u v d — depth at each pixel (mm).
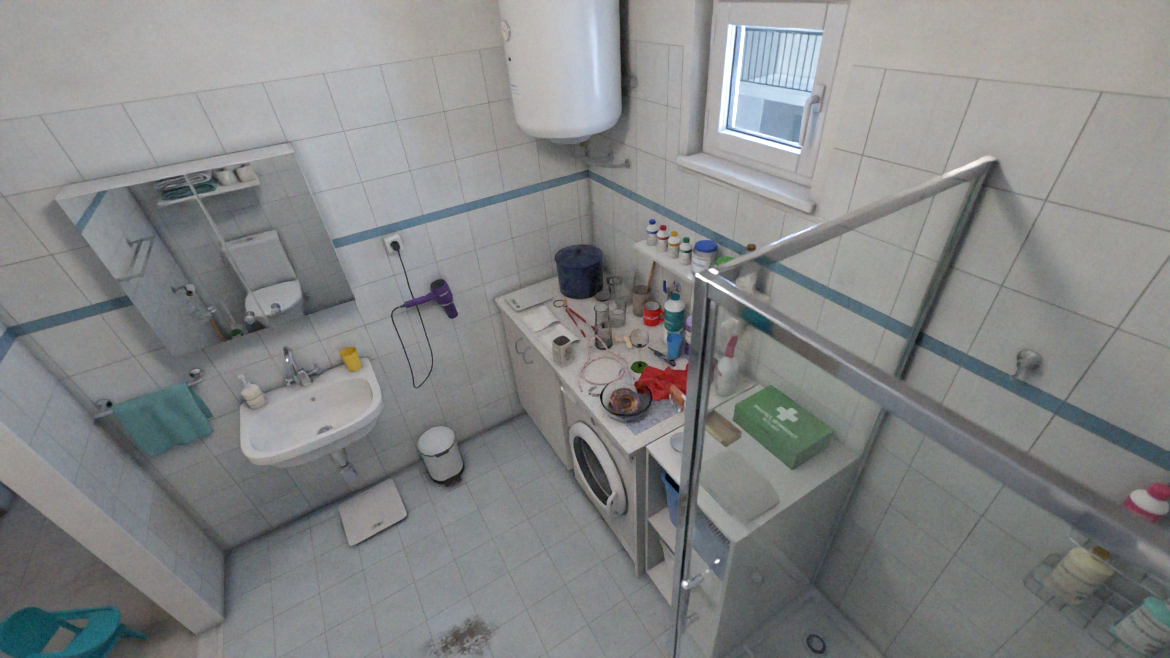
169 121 1630
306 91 1776
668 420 1840
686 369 1988
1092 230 948
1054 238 1001
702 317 775
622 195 2334
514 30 1703
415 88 1949
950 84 1059
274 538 2579
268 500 2517
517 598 2241
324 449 2045
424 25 1863
